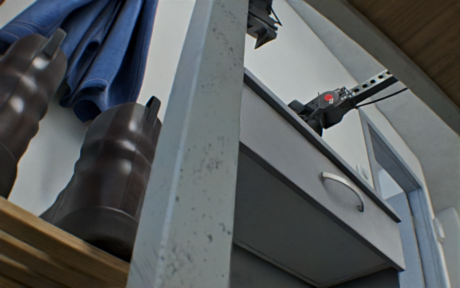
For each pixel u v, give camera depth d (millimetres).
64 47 688
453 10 478
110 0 864
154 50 1063
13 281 431
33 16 657
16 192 606
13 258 372
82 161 439
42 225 322
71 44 701
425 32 509
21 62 367
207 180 173
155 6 867
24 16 662
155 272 137
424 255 2440
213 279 148
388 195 3045
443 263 2470
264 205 769
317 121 1050
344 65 2482
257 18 1009
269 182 714
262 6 1028
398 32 513
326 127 1078
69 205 404
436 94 551
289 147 722
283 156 690
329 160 837
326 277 1010
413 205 2702
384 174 3180
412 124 2825
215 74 217
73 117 765
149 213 169
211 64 220
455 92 582
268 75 1546
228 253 159
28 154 653
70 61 727
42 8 677
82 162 436
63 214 407
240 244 882
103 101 746
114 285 414
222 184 177
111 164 408
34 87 364
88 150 452
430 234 2488
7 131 321
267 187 725
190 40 252
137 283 146
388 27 509
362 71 2506
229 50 239
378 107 2725
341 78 2321
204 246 153
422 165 3163
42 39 402
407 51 535
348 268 967
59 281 405
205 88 205
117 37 771
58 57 411
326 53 2313
